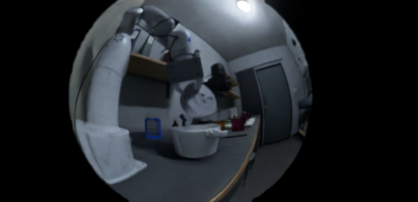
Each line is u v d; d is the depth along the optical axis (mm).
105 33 141
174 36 223
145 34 691
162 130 672
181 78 273
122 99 493
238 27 1139
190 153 175
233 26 1150
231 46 1774
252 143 189
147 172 92
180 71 267
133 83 576
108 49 81
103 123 71
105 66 81
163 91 762
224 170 100
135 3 163
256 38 1271
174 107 810
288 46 650
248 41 1467
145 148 220
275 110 1350
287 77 1023
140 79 624
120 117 456
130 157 90
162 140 352
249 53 1909
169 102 783
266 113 1544
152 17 183
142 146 234
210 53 1691
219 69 823
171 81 275
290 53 707
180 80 274
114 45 89
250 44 1548
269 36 976
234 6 622
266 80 1616
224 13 873
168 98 785
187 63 260
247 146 180
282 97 1212
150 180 70
